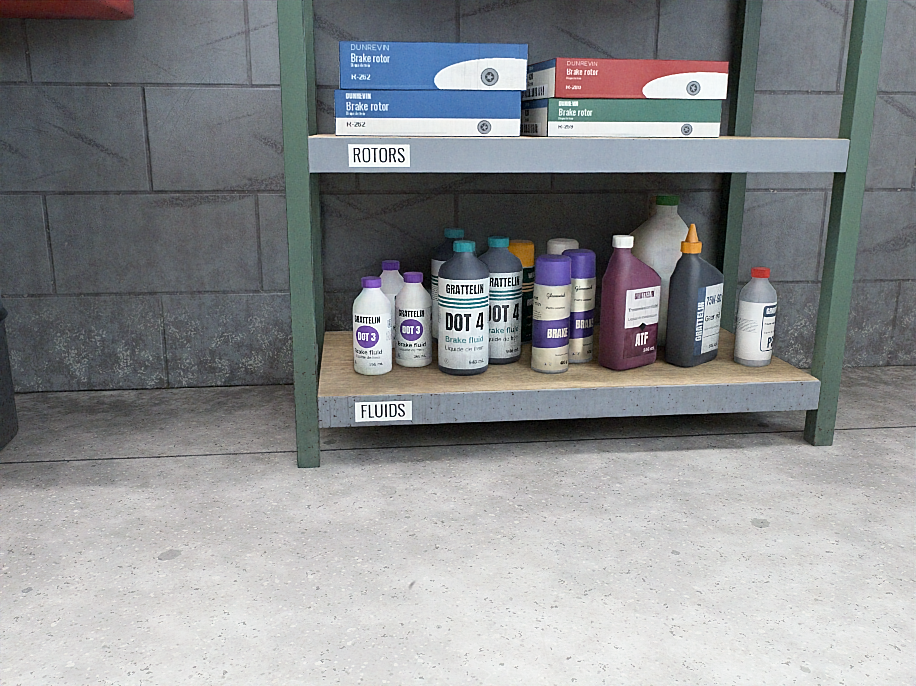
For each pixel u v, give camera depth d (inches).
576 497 49.21
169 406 64.85
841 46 68.92
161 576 40.31
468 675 33.14
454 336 55.89
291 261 49.83
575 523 45.96
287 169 48.49
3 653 34.36
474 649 34.79
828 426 57.05
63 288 66.11
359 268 68.59
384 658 34.17
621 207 70.02
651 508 47.83
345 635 35.71
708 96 53.40
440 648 34.85
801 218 72.21
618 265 56.51
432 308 64.65
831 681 32.90
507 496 49.29
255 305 68.30
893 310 75.46
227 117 64.44
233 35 63.05
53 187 64.16
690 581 40.12
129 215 65.35
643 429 60.43
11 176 63.59
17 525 45.38
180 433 59.14
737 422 61.99
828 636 35.82
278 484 50.78
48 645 34.91
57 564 41.36
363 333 55.91
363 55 50.09
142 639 35.35
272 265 67.67
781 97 69.36
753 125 69.66
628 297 56.50
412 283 57.80
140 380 68.67
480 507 47.84
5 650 34.56
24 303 66.03
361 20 63.89
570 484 51.01
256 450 56.11
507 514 46.99
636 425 61.24
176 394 67.76
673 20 66.74
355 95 50.75
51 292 66.07
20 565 41.25
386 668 33.54
